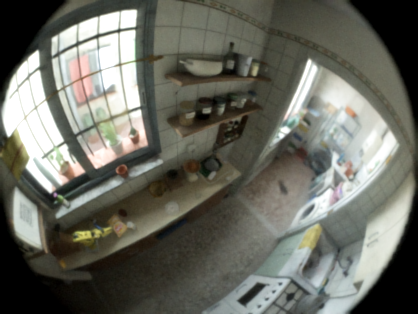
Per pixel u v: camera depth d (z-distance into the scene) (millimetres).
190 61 479
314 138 2573
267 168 2550
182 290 1024
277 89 902
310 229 999
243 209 1916
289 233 1365
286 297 474
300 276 591
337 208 750
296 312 292
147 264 1187
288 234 1372
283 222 1793
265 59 836
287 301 432
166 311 746
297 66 661
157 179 1083
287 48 641
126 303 667
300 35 493
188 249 1432
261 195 2115
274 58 773
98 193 607
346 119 1685
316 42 435
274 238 1608
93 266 630
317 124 2327
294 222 1689
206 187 1123
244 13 462
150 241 1068
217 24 471
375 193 376
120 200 911
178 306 839
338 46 313
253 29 596
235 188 1952
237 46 659
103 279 808
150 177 1003
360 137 1479
